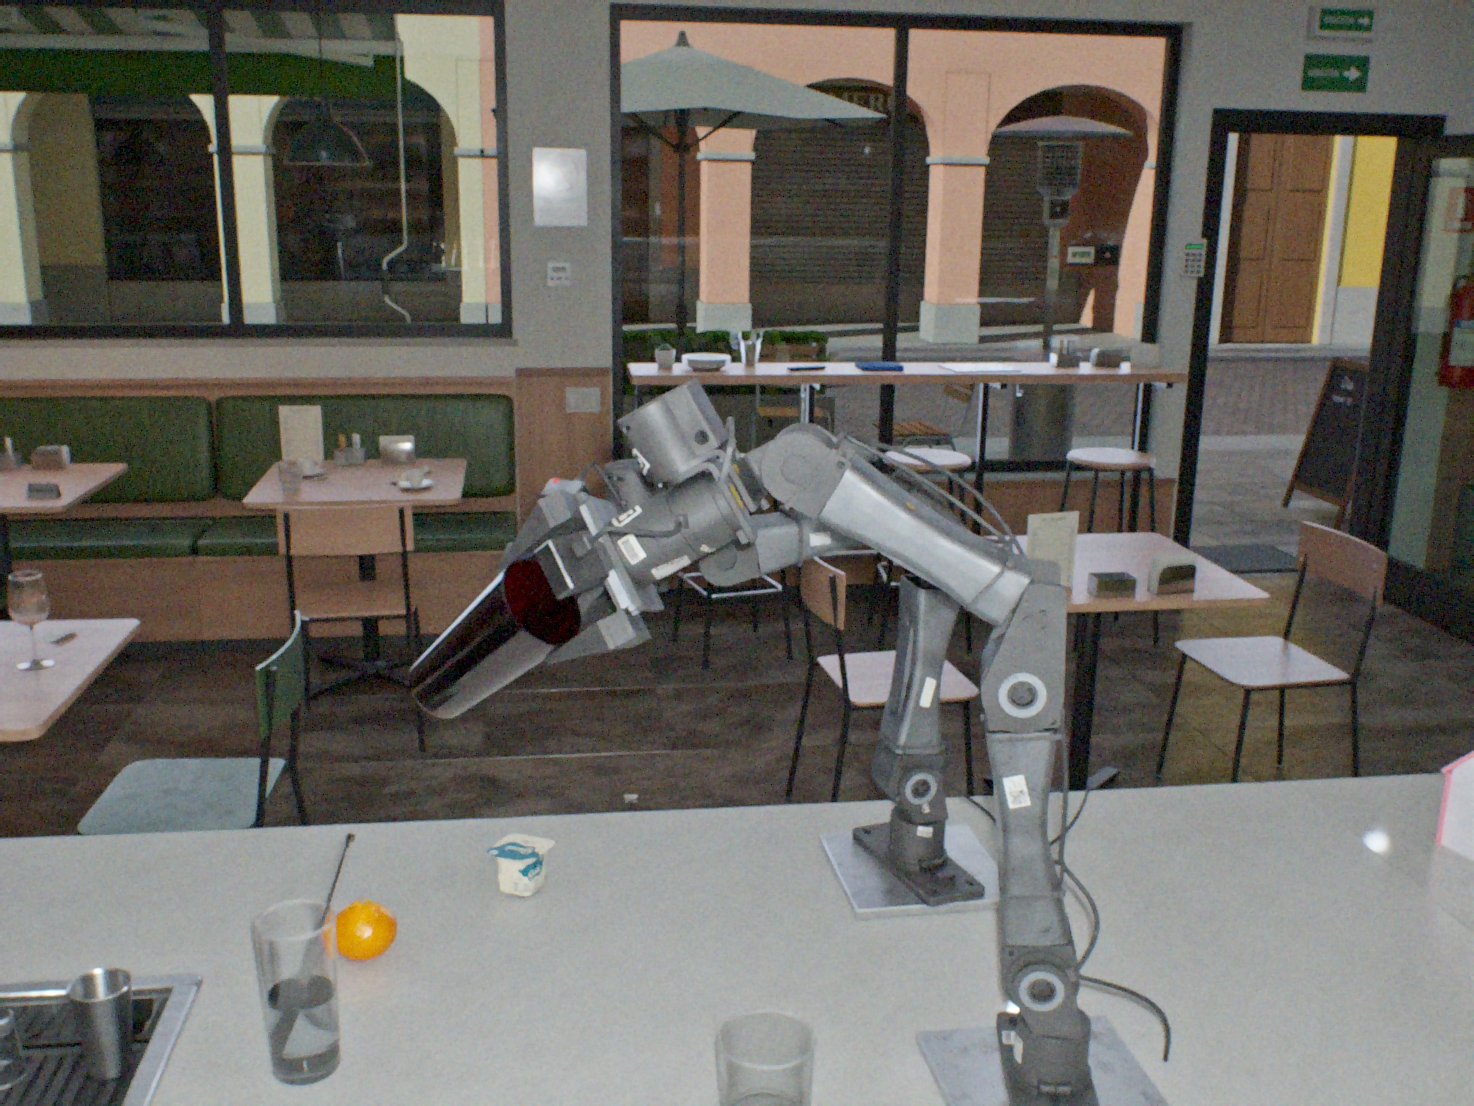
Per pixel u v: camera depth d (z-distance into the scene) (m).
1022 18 5.699
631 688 5.061
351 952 1.409
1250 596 3.655
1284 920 1.538
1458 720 4.863
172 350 5.509
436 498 4.634
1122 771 4.402
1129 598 3.622
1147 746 4.602
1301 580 4.242
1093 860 1.671
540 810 4.071
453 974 1.411
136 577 5.234
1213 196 5.907
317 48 6.280
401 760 4.404
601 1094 1.228
